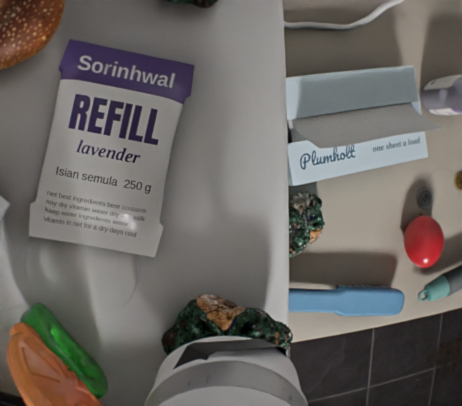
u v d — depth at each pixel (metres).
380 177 0.571
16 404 0.284
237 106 0.317
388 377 1.592
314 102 0.470
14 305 0.289
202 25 0.304
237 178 0.322
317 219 0.518
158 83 0.294
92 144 0.281
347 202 0.561
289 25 0.503
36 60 0.278
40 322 0.259
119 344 0.311
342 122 0.475
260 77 0.319
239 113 0.318
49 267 0.294
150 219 0.301
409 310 0.606
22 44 0.248
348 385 1.546
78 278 0.300
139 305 0.312
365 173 0.564
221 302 0.304
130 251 0.299
